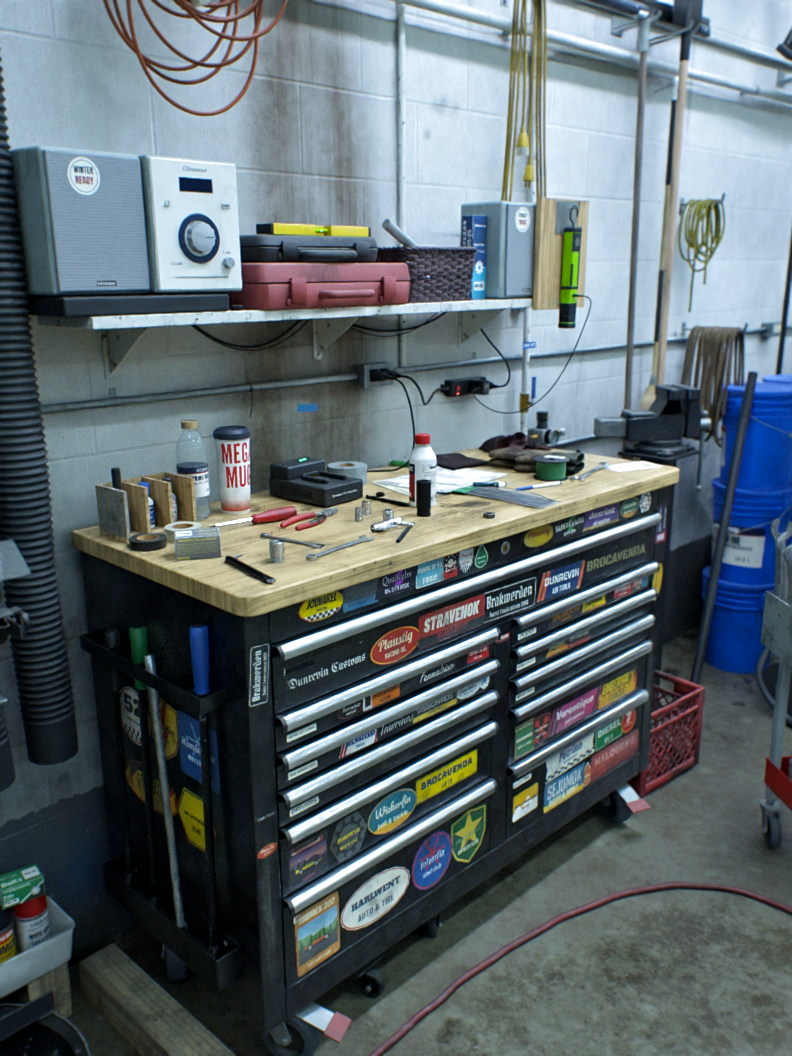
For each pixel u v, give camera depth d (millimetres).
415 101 2488
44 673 1854
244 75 2115
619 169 3195
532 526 2092
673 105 3196
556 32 2739
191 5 1778
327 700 1755
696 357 3817
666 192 3273
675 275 3581
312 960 1886
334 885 1857
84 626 2088
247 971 1826
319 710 1736
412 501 2132
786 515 3613
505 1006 2103
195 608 1699
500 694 2179
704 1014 2082
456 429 2853
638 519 2462
